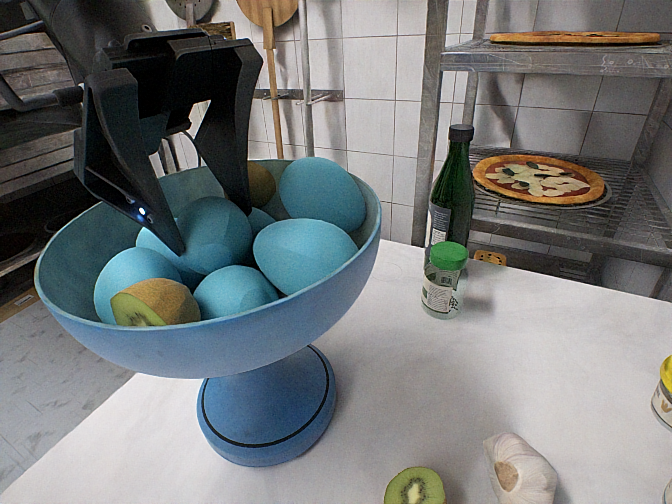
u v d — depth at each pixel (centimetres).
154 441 36.7
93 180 22.9
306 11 108.9
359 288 22.9
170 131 26.6
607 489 30.2
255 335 18.0
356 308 52.8
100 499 31.9
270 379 34.7
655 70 46.1
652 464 31.6
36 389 48.4
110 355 18.5
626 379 39.5
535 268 110.9
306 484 32.5
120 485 33.0
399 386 41.0
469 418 37.1
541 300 51.8
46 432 42.8
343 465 33.8
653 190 76.7
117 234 31.6
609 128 97.1
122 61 17.4
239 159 26.0
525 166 89.7
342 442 35.8
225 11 135.1
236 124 24.7
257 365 20.5
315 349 42.7
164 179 34.7
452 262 44.5
